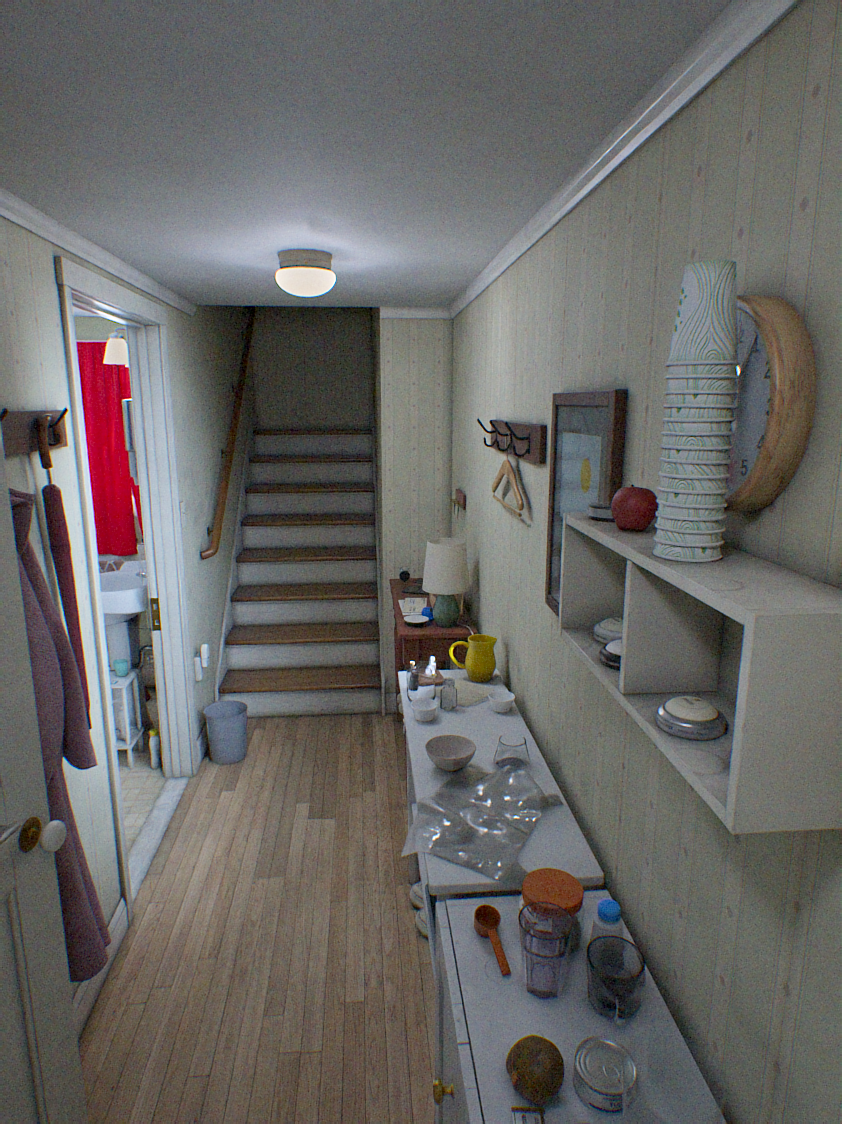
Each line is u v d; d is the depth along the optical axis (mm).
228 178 1516
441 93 1102
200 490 3592
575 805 1635
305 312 5388
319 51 970
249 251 2240
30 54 978
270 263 2431
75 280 1998
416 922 2327
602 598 1223
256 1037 1945
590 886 1536
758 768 652
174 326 3143
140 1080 1822
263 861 2693
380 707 3980
